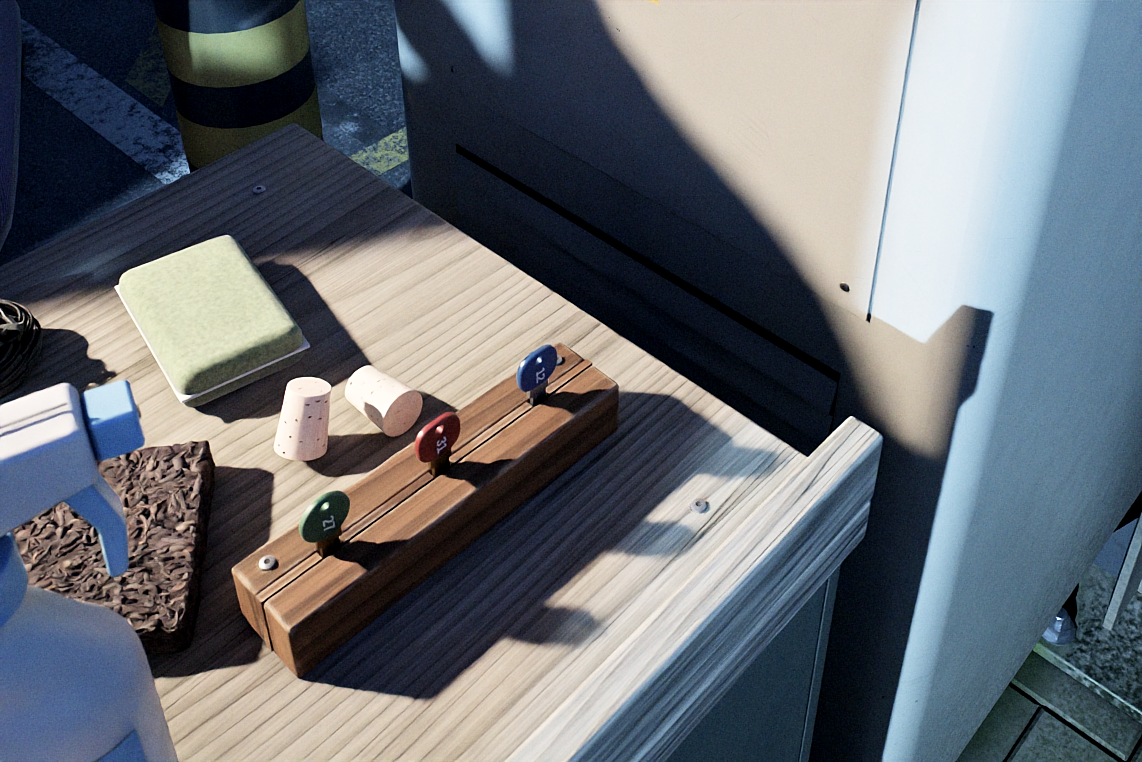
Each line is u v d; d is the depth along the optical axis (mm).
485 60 1031
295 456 620
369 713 524
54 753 397
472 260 762
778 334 925
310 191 813
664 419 662
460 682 537
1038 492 1076
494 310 726
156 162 2218
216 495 613
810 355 911
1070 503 1211
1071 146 764
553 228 1056
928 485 891
